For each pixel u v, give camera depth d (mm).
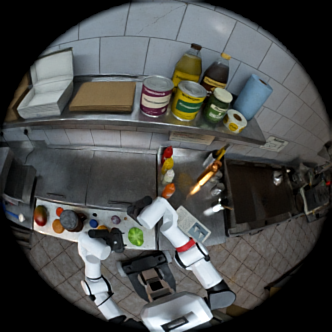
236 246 1786
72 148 988
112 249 523
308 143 1042
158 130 955
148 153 1101
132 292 1270
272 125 884
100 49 446
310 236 2054
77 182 887
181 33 417
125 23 355
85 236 458
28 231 1165
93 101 476
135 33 406
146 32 407
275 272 1594
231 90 673
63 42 349
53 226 712
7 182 622
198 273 509
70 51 362
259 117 830
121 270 1246
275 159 1325
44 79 420
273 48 390
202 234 932
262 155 1251
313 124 793
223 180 1152
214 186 1065
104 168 978
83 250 461
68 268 1211
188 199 1044
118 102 493
